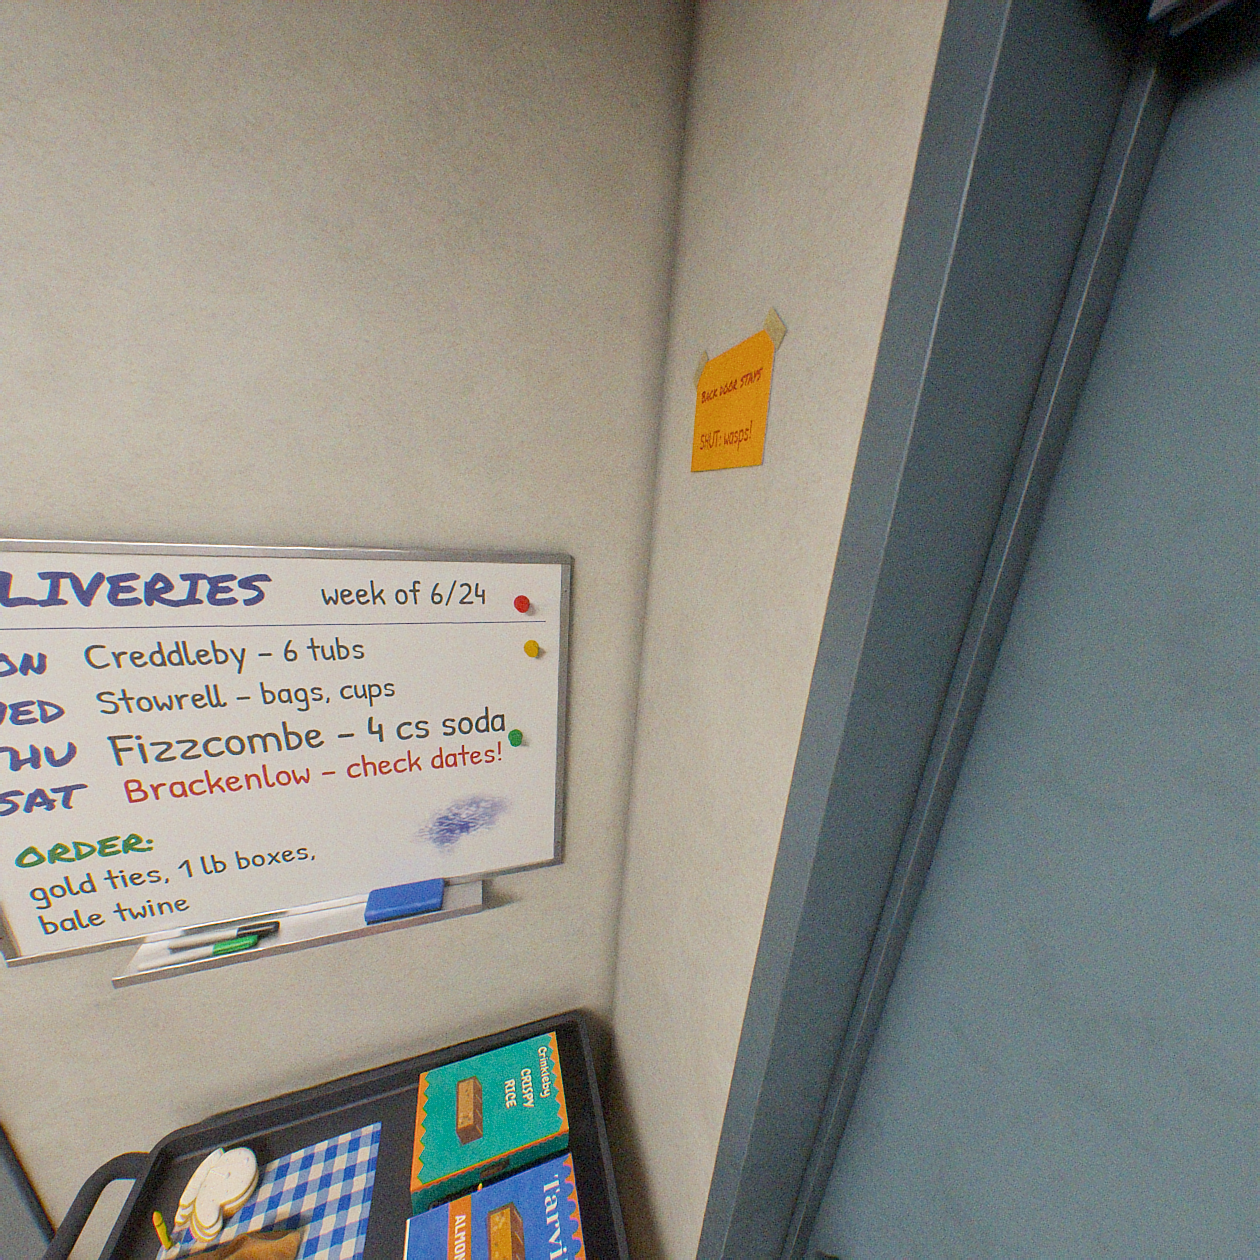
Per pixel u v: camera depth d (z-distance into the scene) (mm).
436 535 671
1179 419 281
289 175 514
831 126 365
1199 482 274
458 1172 731
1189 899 281
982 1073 403
